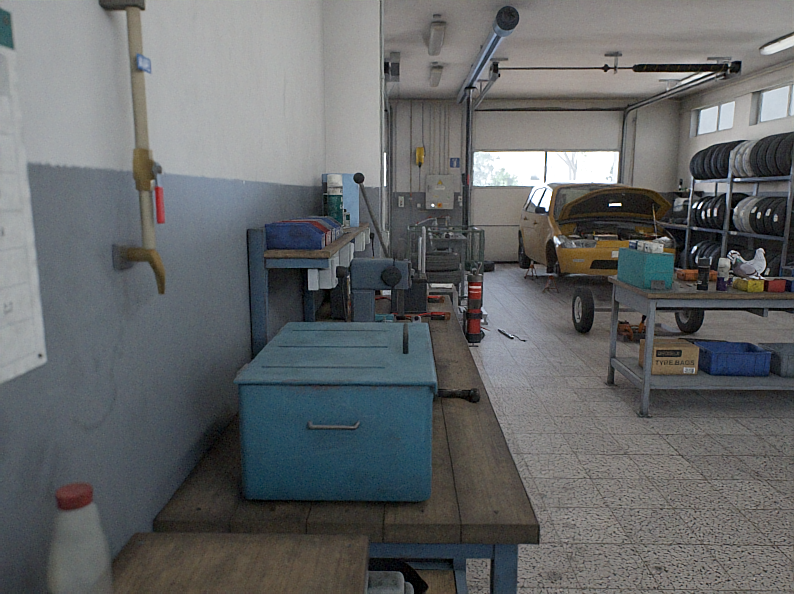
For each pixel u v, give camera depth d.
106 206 0.932
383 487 1.131
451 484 1.233
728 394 4.487
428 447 1.121
